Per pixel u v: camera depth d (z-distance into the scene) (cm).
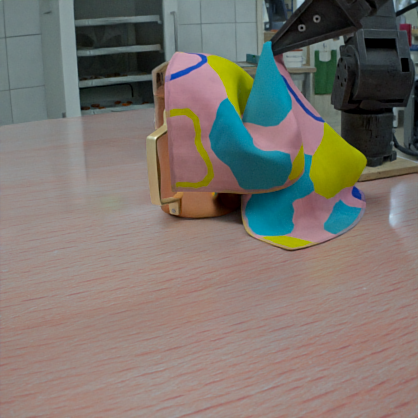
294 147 44.9
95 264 41.7
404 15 824.6
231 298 35.9
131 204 55.4
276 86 46.0
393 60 57.4
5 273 40.4
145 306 35.2
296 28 46.4
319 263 40.5
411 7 62.1
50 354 29.9
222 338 31.3
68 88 218.5
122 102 264.6
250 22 305.4
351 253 42.0
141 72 263.2
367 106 61.2
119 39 259.1
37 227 49.9
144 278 39.2
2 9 248.5
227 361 29.0
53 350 30.3
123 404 25.7
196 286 37.7
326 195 48.2
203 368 28.5
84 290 37.5
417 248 42.2
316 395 25.8
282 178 45.6
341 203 51.3
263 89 47.0
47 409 25.2
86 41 255.0
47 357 29.6
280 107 45.7
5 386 26.9
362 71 57.1
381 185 58.8
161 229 48.4
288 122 45.3
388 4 58.4
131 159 73.9
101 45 256.9
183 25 289.4
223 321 33.1
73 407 25.4
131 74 262.8
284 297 35.7
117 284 38.3
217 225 48.9
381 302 34.4
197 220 50.3
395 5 498.5
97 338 31.6
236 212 52.0
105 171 68.4
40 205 56.2
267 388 26.6
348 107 61.4
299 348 29.9
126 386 27.1
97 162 73.1
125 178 64.9
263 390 26.5
